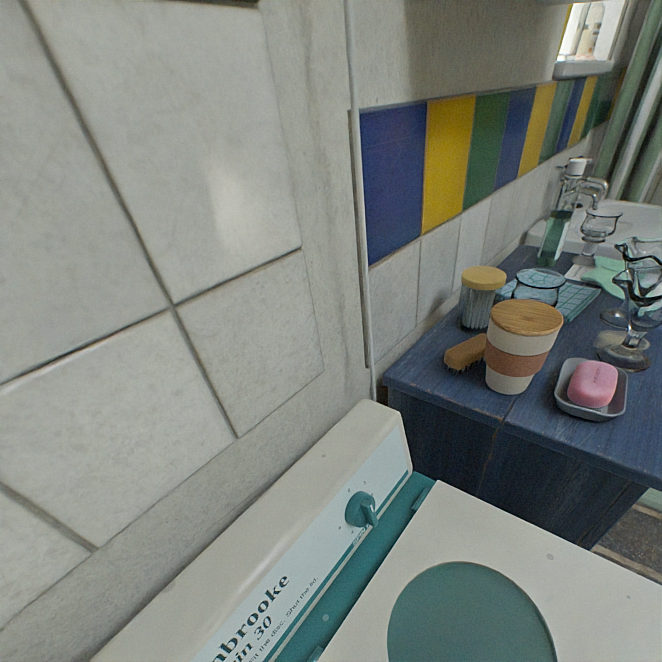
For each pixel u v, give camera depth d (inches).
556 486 20.78
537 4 22.59
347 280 17.36
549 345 17.48
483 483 24.32
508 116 24.54
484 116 21.65
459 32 17.16
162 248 9.56
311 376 17.28
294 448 19.15
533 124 29.11
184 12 8.06
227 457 15.20
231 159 10.17
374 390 20.41
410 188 18.09
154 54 7.91
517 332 16.73
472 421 21.15
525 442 19.95
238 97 9.69
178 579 11.94
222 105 9.44
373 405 17.90
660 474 16.10
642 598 14.77
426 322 27.51
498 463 22.24
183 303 10.78
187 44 8.32
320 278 15.72
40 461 9.12
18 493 9.03
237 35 9.10
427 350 23.53
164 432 11.78
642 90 47.20
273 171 11.41
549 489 21.25
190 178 9.47
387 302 20.57
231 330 12.41
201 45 8.56
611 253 36.34
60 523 10.20
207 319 11.48
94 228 8.20
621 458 16.80
